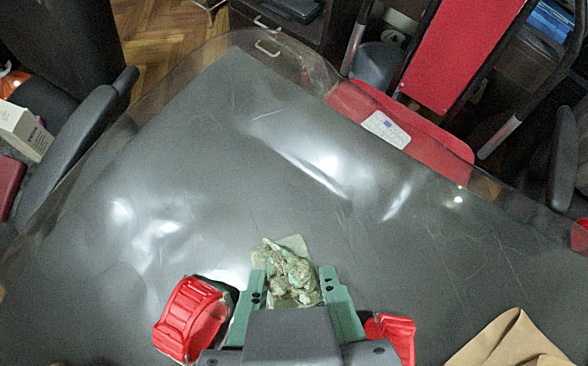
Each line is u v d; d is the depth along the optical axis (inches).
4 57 28.69
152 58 44.81
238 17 41.54
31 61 16.07
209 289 7.02
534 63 26.09
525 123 37.59
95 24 11.97
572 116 23.17
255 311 3.76
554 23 26.08
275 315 3.73
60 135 10.92
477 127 44.97
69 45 11.79
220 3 56.18
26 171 14.47
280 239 9.96
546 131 36.72
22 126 10.96
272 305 8.59
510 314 10.29
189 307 5.76
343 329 5.10
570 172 19.43
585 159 24.03
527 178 29.50
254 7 38.82
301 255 9.85
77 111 11.98
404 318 7.69
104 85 13.53
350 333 4.97
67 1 9.88
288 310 3.91
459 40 23.52
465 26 22.59
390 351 3.99
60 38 11.98
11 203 12.43
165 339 5.02
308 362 2.80
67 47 12.01
